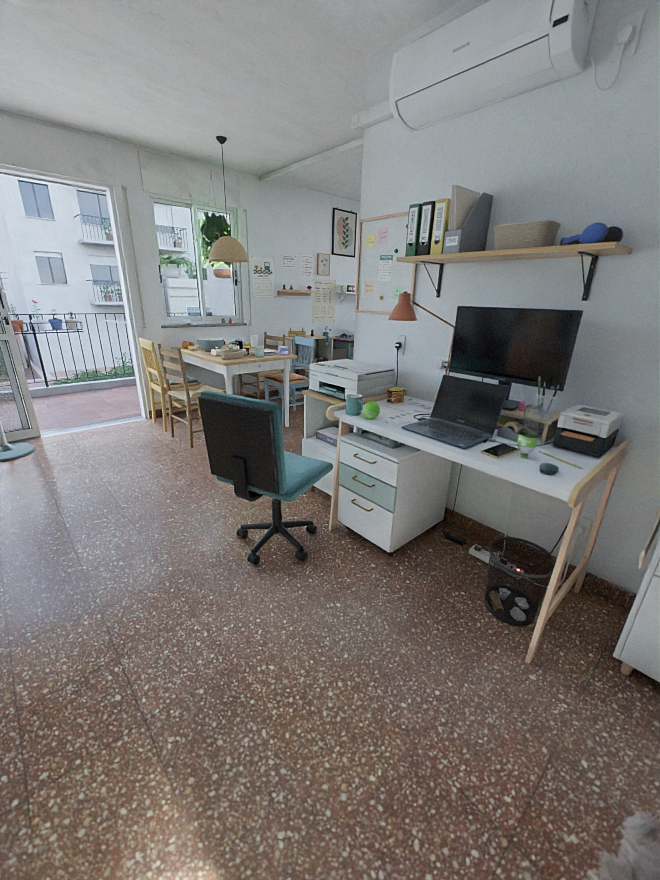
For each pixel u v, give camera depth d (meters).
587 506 1.743
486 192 1.769
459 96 1.649
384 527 1.915
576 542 1.813
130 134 3.166
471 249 1.754
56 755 1.119
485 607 1.697
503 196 1.719
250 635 1.529
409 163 2.022
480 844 0.957
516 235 1.552
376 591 1.774
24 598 1.685
